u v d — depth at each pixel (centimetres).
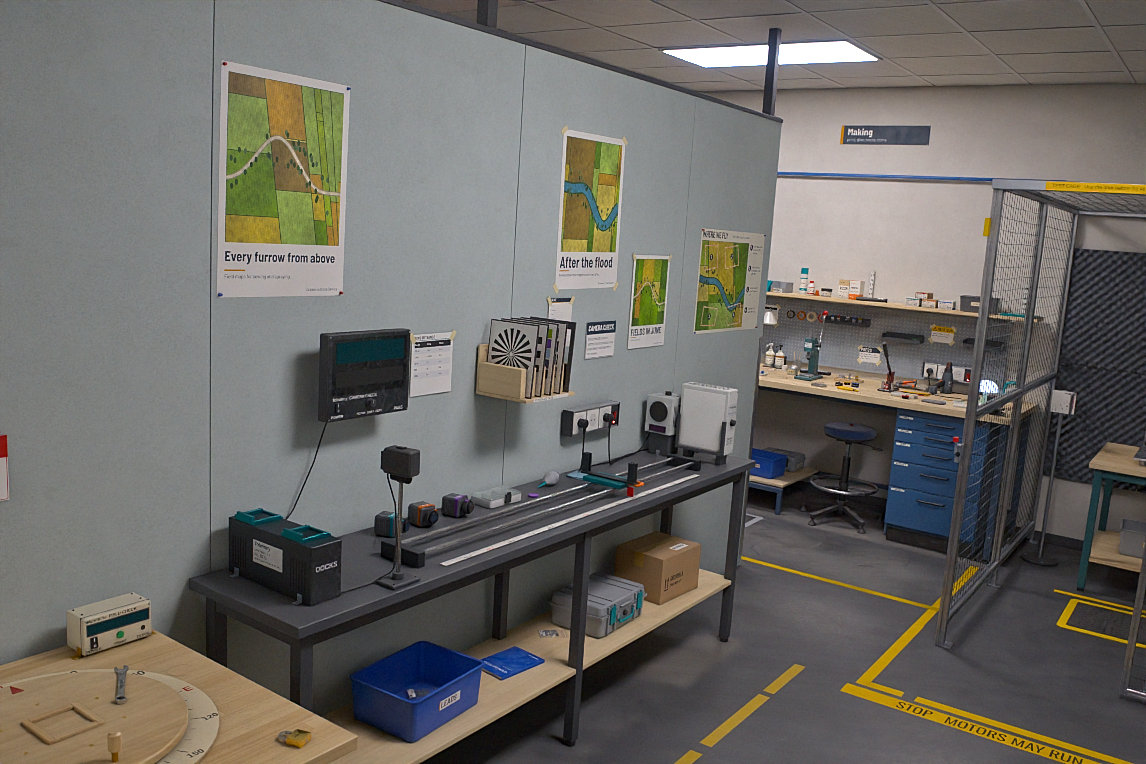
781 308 711.3
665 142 415.1
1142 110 567.6
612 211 389.6
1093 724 380.6
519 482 365.2
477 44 312.4
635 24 513.4
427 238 306.9
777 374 672.0
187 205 237.2
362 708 290.3
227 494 259.2
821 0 431.8
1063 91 591.5
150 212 229.5
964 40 491.1
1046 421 611.6
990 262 421.6
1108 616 497.6
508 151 332.6
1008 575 555.1
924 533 593.5
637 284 412.2
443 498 319.9
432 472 324.8
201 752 182.8
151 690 200.1
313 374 277.4
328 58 265.3
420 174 300.3
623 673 402.7
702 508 495.4
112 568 234.6
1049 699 400.7
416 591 258.8
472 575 283.2
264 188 254.7
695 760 338.7
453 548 289.5
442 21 298.2
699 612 473.4
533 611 385.1
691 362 462.9
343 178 275.8
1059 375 606.7
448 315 320.1
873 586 524.3
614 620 366.7
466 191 318.4
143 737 182.1
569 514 331.5
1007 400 490.4
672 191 425.7
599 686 389.8
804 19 471.7
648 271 417.9
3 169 200.8
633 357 419.1
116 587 236.2
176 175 233.6
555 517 327.0
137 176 225.5
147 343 233.9
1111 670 432.6
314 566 238.7
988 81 603.2
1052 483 577.4
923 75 602.4
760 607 484.6
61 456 220.2
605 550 423.4
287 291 265.7
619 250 398.0
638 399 427.6
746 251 493.8
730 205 472.4
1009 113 610.9
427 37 294.1
